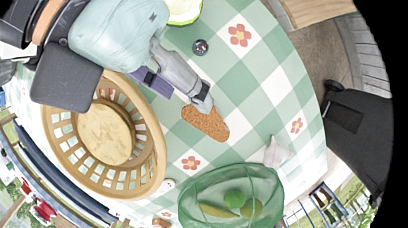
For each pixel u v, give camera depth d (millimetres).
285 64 170
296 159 261
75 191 1000
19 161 603
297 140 236
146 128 240
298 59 161
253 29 153
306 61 711
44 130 164
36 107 234
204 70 192
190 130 239
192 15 128
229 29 158
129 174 267
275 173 270
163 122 235
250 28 153
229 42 168
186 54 182
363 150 282
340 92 552
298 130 224
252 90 199
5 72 116
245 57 176
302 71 169
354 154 360
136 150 264
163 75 57
